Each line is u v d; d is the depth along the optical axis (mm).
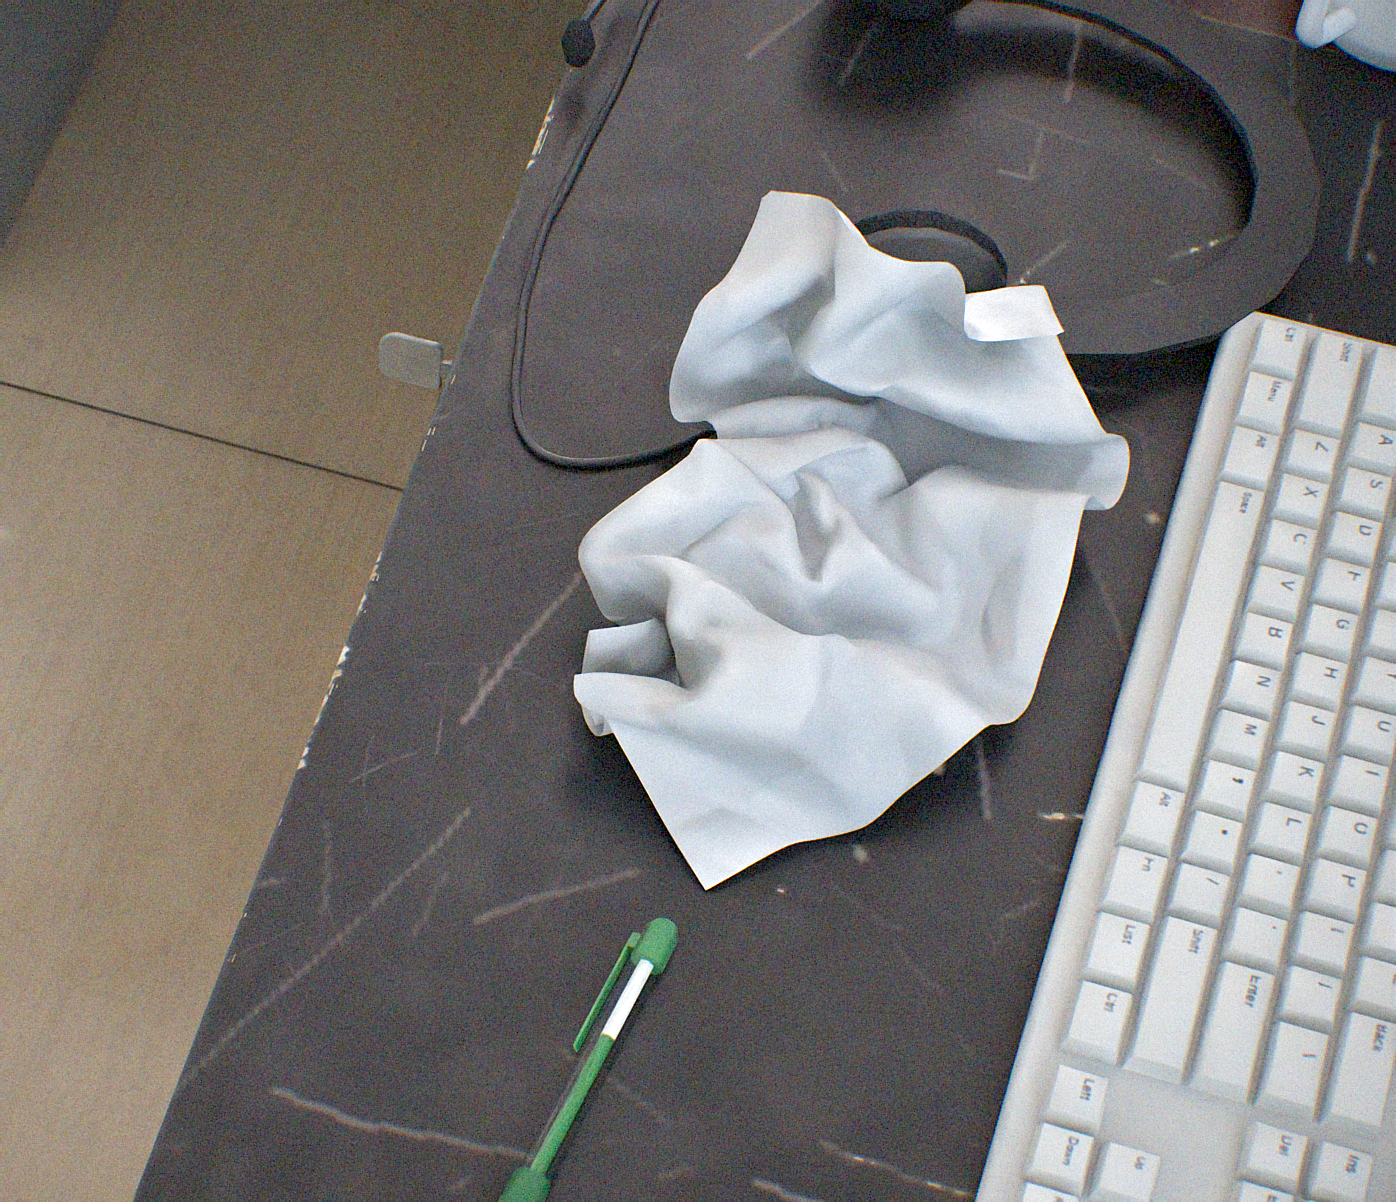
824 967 949
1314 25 1119
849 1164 916
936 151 1126
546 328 1068
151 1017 1741
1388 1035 924
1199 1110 916
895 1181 914
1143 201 1123
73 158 2058
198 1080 911
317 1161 901
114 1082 1718
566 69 1131
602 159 1110
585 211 1097
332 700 982
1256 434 1044
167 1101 1715
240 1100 909
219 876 1791
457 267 2040
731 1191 908
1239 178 1133
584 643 1002
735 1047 932
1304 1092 913
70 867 1785
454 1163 905
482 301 1071
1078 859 962
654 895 957
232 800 1817
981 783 988
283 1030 922
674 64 1137
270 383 1977
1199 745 984
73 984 1747
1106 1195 896
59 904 1772
